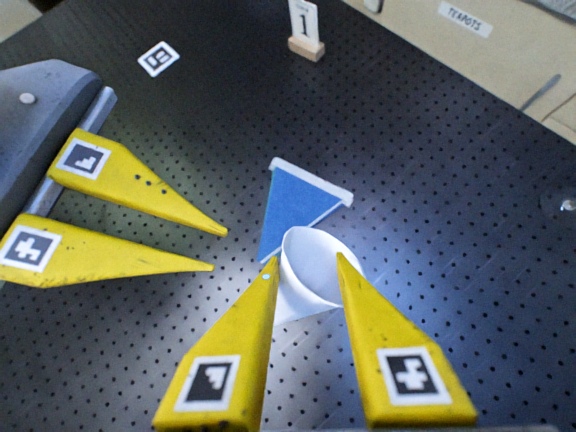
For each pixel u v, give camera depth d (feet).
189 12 2.132
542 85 1.602
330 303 0.452
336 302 0.581
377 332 0.318
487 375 1.094
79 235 0.395
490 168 1.375
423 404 0.239
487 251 1.248
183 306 1.363
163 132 1.761
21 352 1.405
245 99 1.755
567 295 1.146
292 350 1.226
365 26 1.818
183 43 2.021
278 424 1.139
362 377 0.288
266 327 0.372
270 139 1.624
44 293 1.497
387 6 2.092
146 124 1.805
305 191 1.403
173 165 1.662
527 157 1.367
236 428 0.254
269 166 1.563
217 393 0.265
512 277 1.198
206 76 1.874
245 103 1.744
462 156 1.417
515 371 1.085
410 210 1.361
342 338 1.213
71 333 1.399
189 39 2.026
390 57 1.701
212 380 0.279
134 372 1.291
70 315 1.433
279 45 1.873
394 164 1.457
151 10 2.212
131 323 1.372
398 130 1.522
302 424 1.127
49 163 0.419
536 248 1.223
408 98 1.582
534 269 1.196
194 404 0.258
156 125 1.789
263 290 0.422
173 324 1.340
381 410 0.239
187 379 0.283
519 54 1.590
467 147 1.430
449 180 1.384
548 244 1.221
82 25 2.276
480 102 1.507
